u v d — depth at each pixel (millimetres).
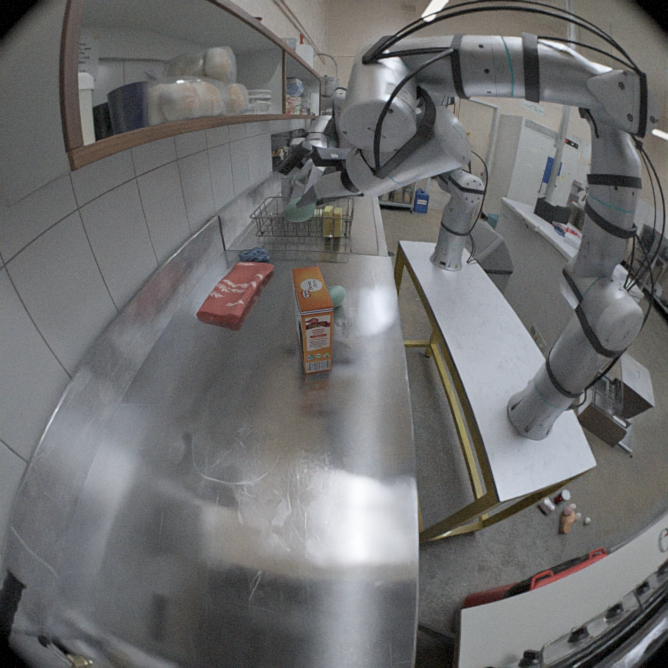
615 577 268
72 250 382
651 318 2596
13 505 178
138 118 276
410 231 3560
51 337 352
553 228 1801
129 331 573
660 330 2381
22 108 95
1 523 139
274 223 1306
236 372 632
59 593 176
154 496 401
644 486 967
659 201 2482
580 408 1528
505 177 3347
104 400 482
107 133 305
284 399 586
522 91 221
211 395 581
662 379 1682
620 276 1256
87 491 368
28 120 114
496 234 1530
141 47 302
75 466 364
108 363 500
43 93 98
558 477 495
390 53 237
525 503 738
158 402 554
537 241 1813
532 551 924
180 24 315
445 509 1169
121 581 261
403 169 363
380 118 262
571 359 444
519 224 2065
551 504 1043
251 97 721
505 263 1603
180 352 669
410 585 322
